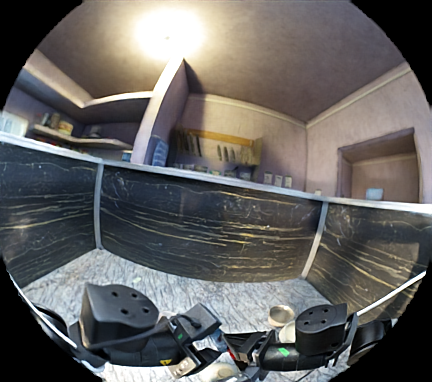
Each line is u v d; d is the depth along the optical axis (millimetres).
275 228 678
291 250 681
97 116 1159
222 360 144
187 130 1492
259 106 1571
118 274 473
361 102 556
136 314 57
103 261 508
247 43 644
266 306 447
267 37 526
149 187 650
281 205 681
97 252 553
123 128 1446
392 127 271
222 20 431
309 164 1535
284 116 1595
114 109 1056
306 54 544
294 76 868
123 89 1313
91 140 1105
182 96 1291
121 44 518
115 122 1424
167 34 549
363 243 320
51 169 255
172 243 651
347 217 482
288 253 680
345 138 885
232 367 99
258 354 60
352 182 2165
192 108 1511
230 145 1536
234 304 472
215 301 486
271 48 632
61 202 331
